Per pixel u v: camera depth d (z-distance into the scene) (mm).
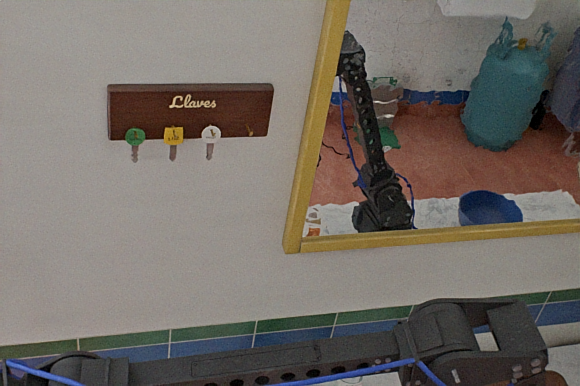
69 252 1026
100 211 994
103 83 872
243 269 1137
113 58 855
